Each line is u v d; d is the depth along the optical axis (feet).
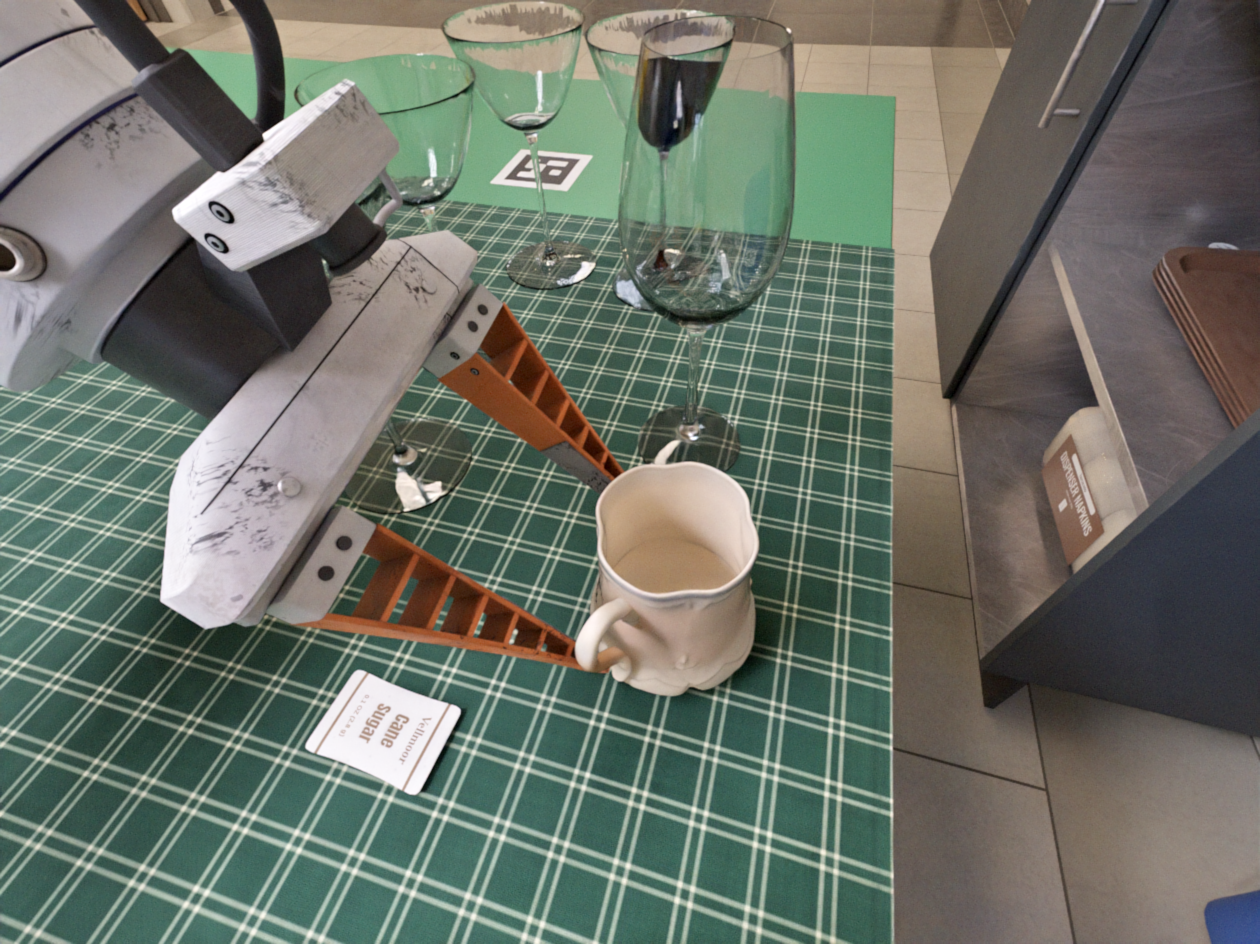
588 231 1.927
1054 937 2.559
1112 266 2.924
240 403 0.530
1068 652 2.579
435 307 0.698
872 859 0.798
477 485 1.243
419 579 0.716
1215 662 2.363
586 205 2.052
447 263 0.727
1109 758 2.993
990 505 3.463
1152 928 2.573
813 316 1.586
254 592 0.506
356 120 0.419
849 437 1.296
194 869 0.820
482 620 1.041
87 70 0.426
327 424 0.577
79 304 0.480
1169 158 2.741
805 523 1.152
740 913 0.765
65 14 0.430
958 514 3.972
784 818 0.831
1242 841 2.765
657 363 1.482
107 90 0.431
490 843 0.824
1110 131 2.720
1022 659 2.719
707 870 0.795
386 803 0.861
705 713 0.925
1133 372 2.428
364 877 0.805
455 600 0.739
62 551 1.171
